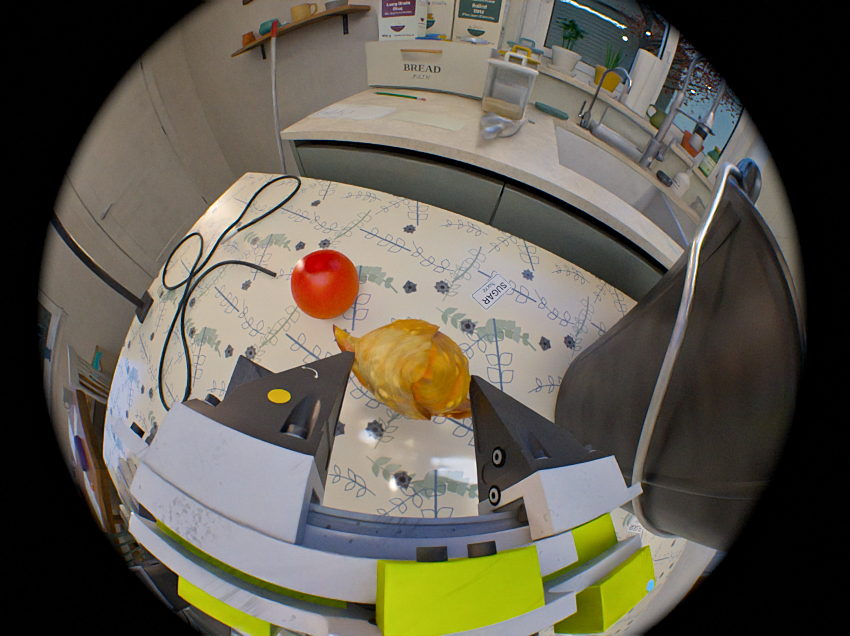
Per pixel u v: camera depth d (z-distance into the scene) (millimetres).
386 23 274
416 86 440
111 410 149
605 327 283
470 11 229
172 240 1116
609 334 184
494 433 80
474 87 398
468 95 436
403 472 205
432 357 70
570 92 411
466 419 231
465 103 410
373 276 297
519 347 266
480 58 314
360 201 359
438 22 289
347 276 223
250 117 848
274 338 256
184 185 1003
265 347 250
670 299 94
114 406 156
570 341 272
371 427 223
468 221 348
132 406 175
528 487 52
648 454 81
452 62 347
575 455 61
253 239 322
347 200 360
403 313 277
